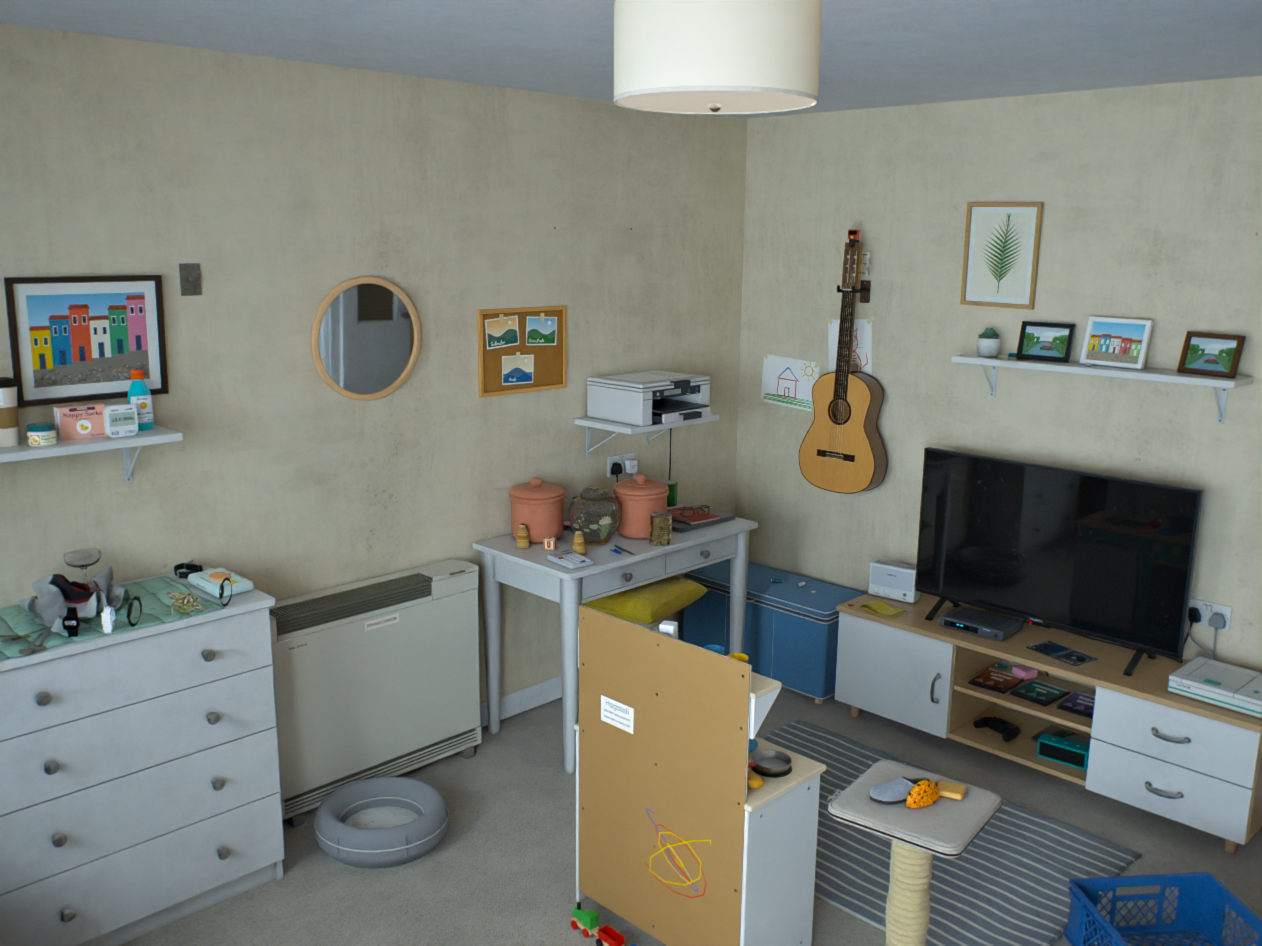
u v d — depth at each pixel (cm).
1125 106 362.9
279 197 328.3
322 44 296.6
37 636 266.7
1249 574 356.8
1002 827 350.4
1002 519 390.9
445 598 376.0
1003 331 404.0
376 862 321.5
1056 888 317.4
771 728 420.6
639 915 291.2
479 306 386.9
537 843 339.4
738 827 260.7
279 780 311.5
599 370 433.2
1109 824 354.0
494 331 392.2
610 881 297.8
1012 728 393.9
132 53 292.9
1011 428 407.3
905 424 438.7
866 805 238.8
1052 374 393.4
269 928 296.7
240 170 318.7
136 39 291.9
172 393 315.0
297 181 331.6
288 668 337.2
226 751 298.4
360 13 254.0
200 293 315.7
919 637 398.7
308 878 319.8
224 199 316.7
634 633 276.6
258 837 309.6
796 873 277.3
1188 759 337.1
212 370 322.2
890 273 433.6
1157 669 361.6
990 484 392.2
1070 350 381.0
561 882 319.1
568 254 412.3
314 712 346.3
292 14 256.1
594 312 426.4
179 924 298.0
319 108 332.8
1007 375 405.4
